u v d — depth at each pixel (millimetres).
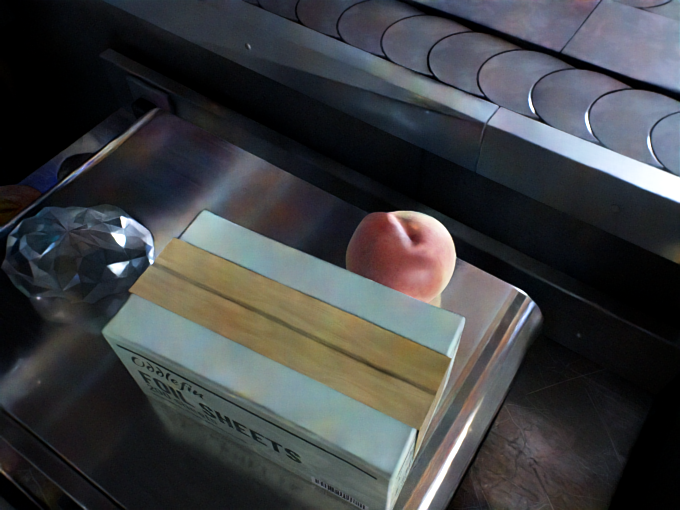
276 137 804
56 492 643
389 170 756
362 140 747
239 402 349
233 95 847
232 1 728
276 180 573
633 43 662
